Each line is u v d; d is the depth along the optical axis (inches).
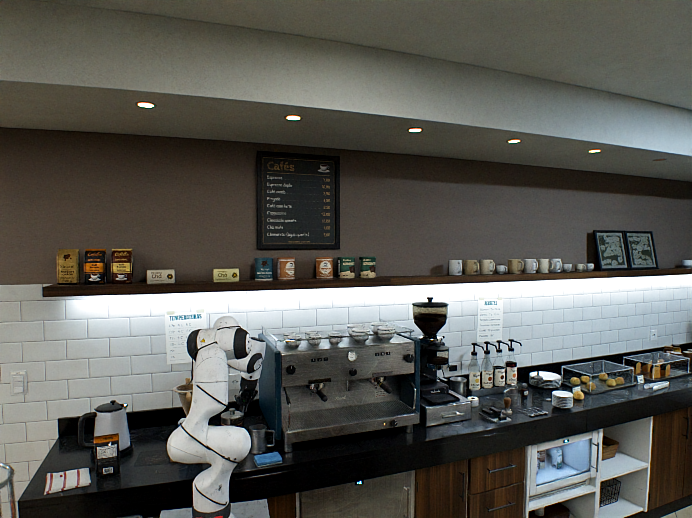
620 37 71.58
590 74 87.88
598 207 133.73
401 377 94.34
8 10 58.23
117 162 88.23
